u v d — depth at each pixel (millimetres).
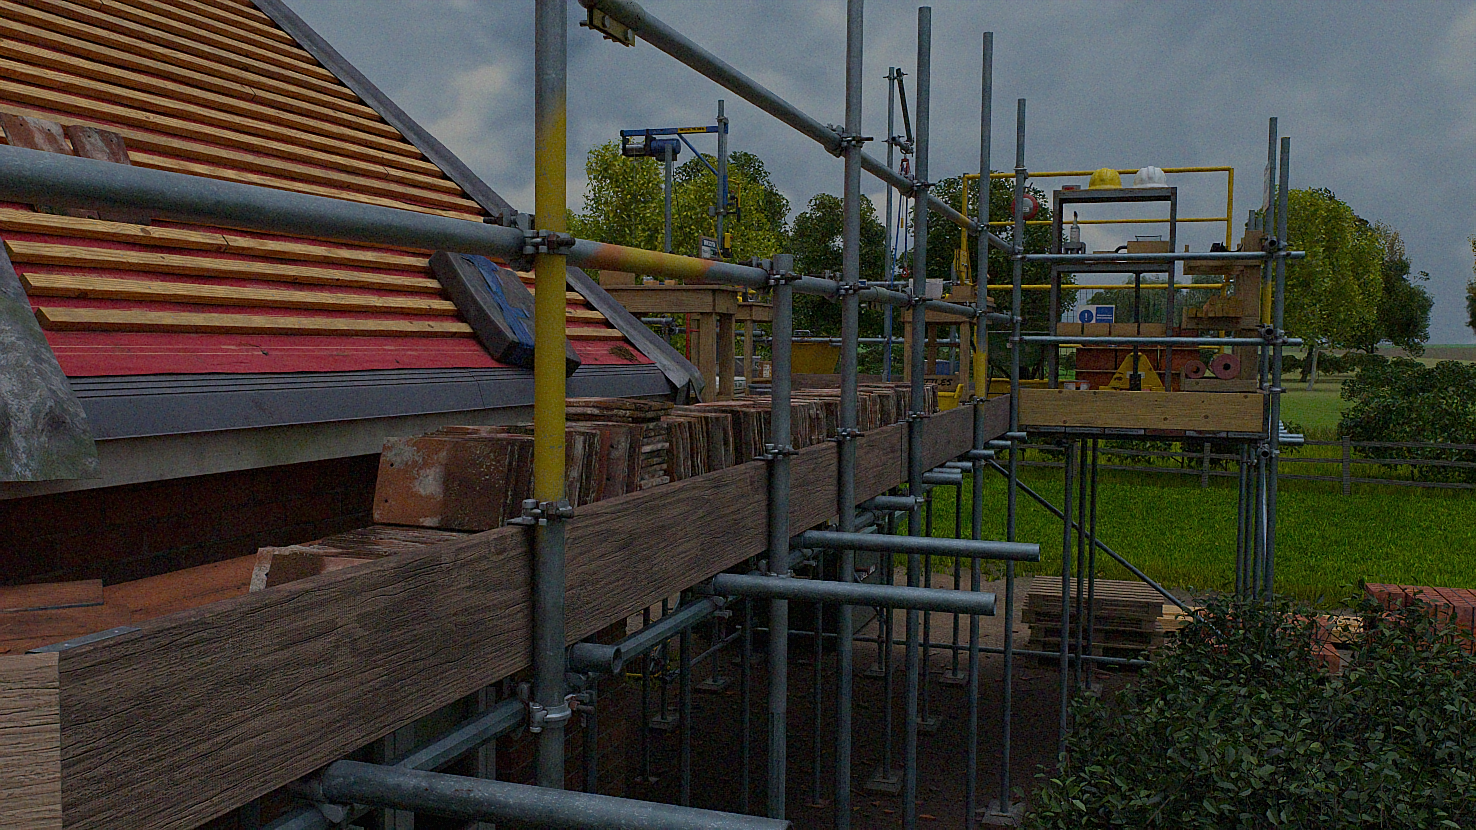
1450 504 25026
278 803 3210
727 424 3155
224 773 1375
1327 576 16672
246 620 1400
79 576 2614
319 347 3138
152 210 1275
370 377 3177
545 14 1953
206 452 2624
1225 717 4798
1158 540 19741
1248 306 7747
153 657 1273
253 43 4513
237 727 1392
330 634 1542
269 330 3027
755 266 3189
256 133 3919
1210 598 6072
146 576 2782
